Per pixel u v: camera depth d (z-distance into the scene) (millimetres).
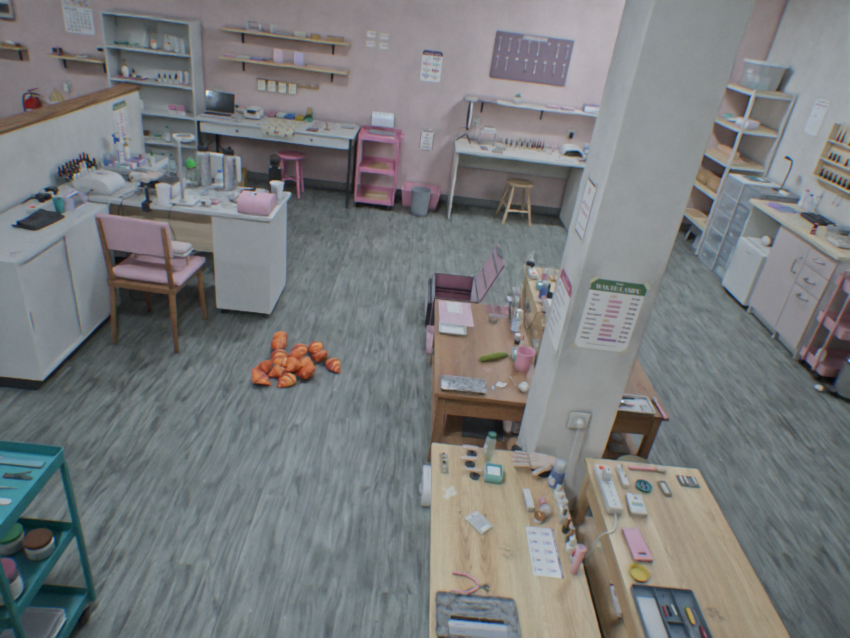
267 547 2517
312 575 2423
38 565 1881
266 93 6426
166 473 2814
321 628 2230
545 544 2127
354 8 6022
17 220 3305
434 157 6708
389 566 2503
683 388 3996
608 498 2313
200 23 6118
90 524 2516
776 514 3041
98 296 3692
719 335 4751
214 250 3922
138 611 2207
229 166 4063
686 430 3585
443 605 1865
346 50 6207
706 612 1957
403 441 3205
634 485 2450
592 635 1838
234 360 3686
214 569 2396
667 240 2131
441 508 2221
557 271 4356
